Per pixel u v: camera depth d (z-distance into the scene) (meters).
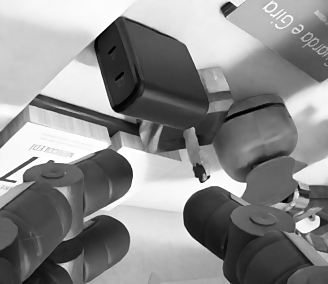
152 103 0.296
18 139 0.362
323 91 0.487
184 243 0.641
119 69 0.300
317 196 0.722
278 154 0.445
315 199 0.714
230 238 0.133
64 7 0.138
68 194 0.124
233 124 0.445
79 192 0.127
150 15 0.325
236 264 0.132
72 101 0.384
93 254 0.141
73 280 0.134
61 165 0.134
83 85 0.370
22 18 0.137
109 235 0.148
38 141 0.372
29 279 0.121
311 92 0.482
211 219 0.141
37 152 0.385
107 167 0.139
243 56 0.396
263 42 0.370
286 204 0.603
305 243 0.125
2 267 0.090
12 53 0.148
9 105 0.170
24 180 0.124
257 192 0.477
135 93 0.285
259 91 0.452
